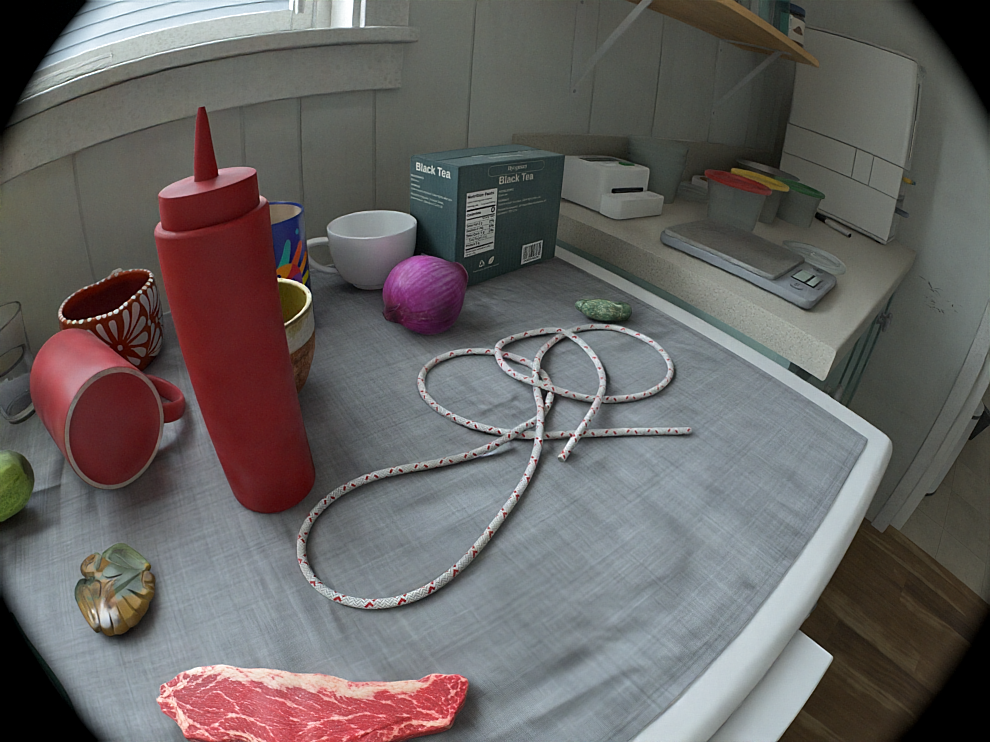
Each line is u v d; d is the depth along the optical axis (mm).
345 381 358
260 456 226
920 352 1045
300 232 380
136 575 186
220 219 165
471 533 255
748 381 392
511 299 485
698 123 978
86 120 329
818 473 298
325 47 472
